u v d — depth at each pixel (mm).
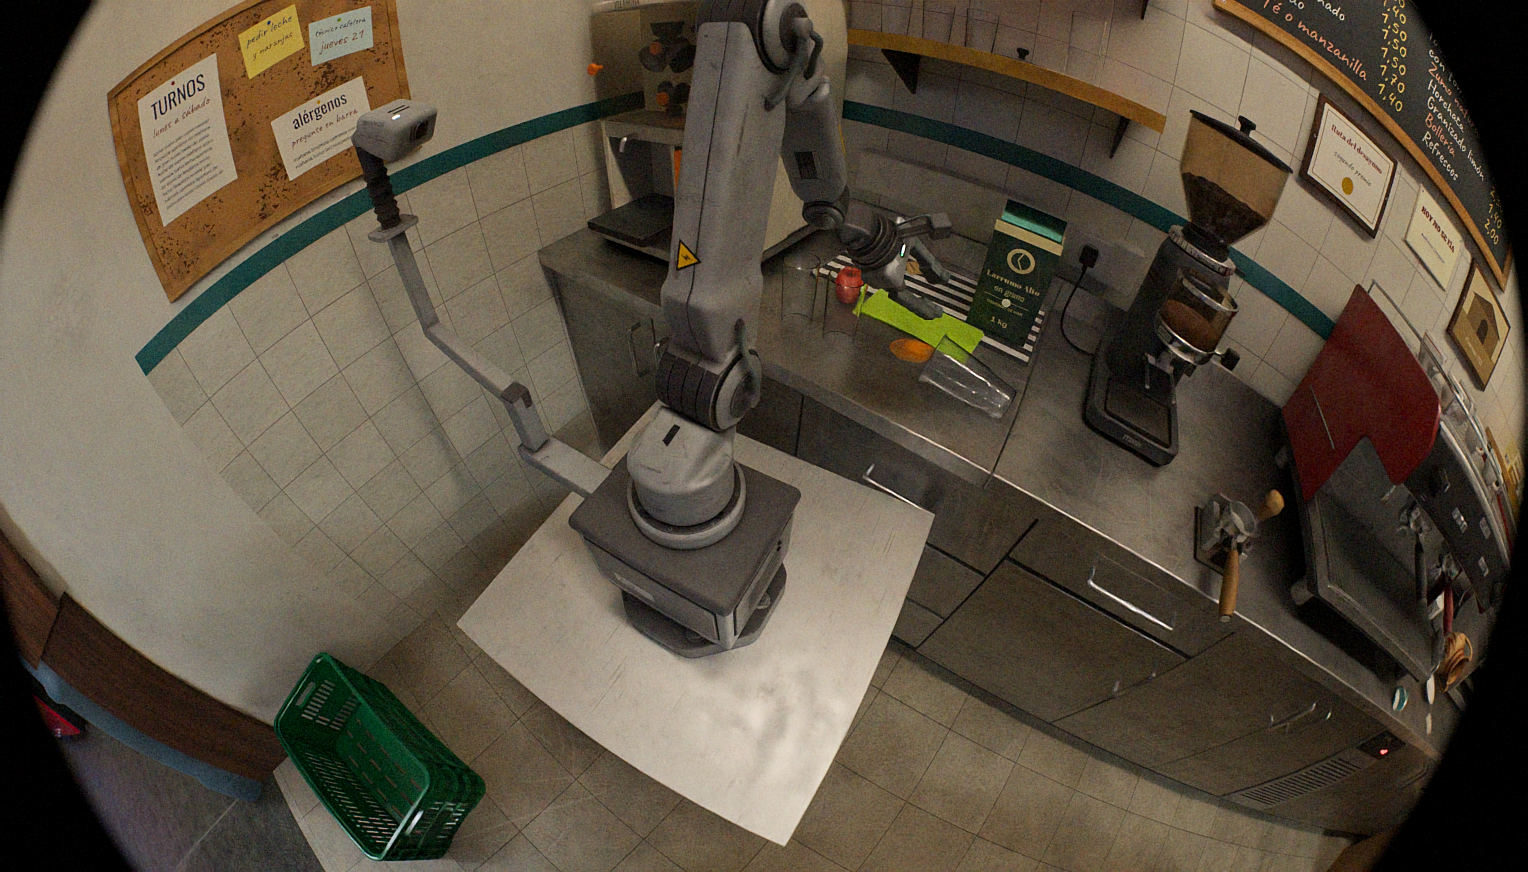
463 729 1035
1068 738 1012
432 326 584
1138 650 643
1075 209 827
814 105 341
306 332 693
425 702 1069
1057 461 660
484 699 1115
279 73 393
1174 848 608
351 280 743
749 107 276
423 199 804
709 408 396
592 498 500
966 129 879
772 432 986
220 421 557
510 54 778
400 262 502
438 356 1014
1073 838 771
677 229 331
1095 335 915
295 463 754
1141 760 788
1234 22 335
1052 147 782
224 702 575
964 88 823
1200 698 570
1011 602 812
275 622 760
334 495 872
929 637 1079
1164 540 543
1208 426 714
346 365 806
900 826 903
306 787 718
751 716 521
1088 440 691
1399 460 207
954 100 855
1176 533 549
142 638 338
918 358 827
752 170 313
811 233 1180
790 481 784
